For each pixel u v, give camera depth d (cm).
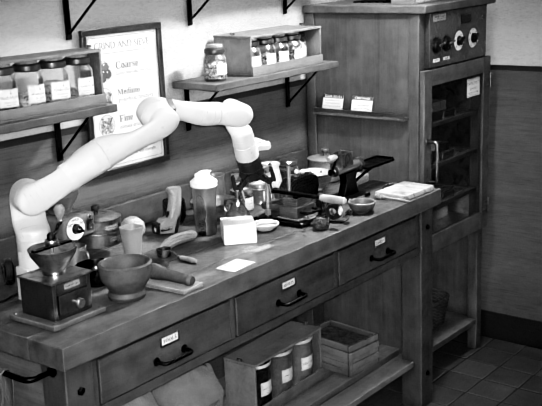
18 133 306.7
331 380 383.7
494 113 443.9
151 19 344.7
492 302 465.6
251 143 313.3
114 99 334.0
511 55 433.3
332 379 384.6
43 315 259.1
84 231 293.3
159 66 347.7
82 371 252.5
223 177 367.5
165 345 276.2
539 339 455.2
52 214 293.3
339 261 341.0
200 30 364.7
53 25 312.1
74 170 272.3
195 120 295.4
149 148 349.8
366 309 426.4
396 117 392.5
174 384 336.1
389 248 365.8
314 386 379.1
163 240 330.5
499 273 460.0
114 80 333.0
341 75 407.7
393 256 369.4
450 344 464.4
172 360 273.9
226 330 297.1
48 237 259.3
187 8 356.4
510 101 438.1
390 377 385.1
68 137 322.1
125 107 338.4
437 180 393.8
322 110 413.4
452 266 457.9
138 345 268.1
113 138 276.8
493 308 466.0
